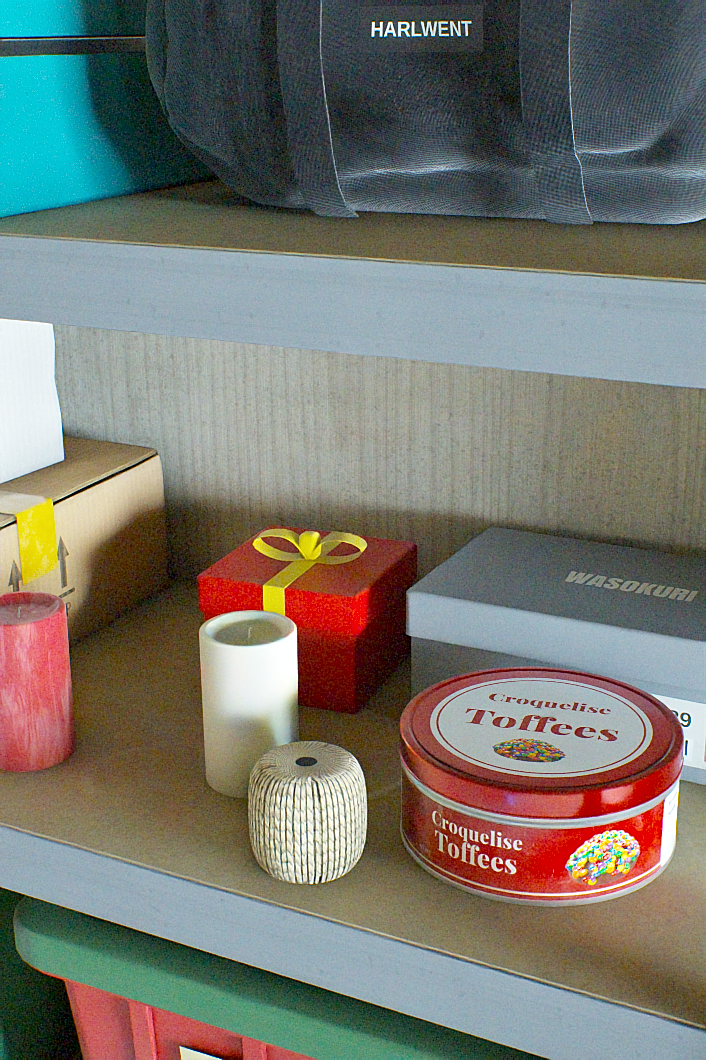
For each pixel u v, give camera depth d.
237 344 1.339
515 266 0.712
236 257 0.776
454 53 0.799
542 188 0.824
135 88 1.014
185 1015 1.005
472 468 1.267
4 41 0.886
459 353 0.733
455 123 0.818
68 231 0.850
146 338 1.384
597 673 1.052
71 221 0.894
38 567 1.217
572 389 1.203
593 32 0.759
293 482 1.357
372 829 0.987
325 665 1.147
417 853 0.945
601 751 0.922
